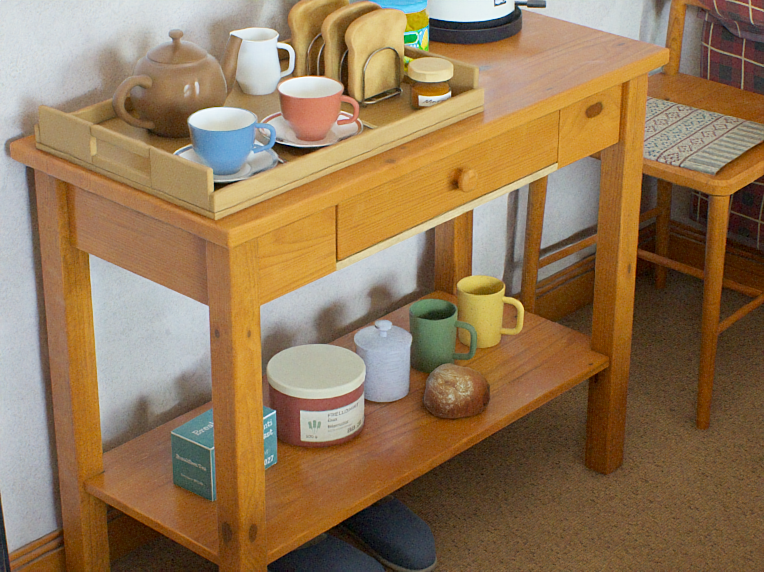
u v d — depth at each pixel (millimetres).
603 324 3090
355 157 2501
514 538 3031
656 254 3541
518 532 3046
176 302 2928
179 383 2987
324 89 2562
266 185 2390
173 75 2505
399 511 2975
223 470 2514
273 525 2664
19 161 2565
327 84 2557
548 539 3029
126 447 2849
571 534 3041
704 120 3368
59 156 2517
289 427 2843
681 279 3860
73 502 2786
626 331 3102
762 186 3655
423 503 3121
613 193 2989
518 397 2986
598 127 2896
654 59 2888
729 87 3540
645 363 3546
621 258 3026
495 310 3103
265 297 2452
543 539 3029
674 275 3876
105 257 2565
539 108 2707
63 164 2503
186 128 2538
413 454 2833
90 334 2689
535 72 2813
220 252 2372
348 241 2538
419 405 2963
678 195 3864
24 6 2547
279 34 2921
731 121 3363
